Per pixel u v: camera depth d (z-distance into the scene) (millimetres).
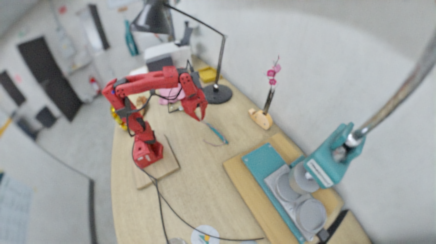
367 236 129
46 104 1326
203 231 229
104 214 723
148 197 278
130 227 213
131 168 333
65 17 765
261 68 426
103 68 1922
